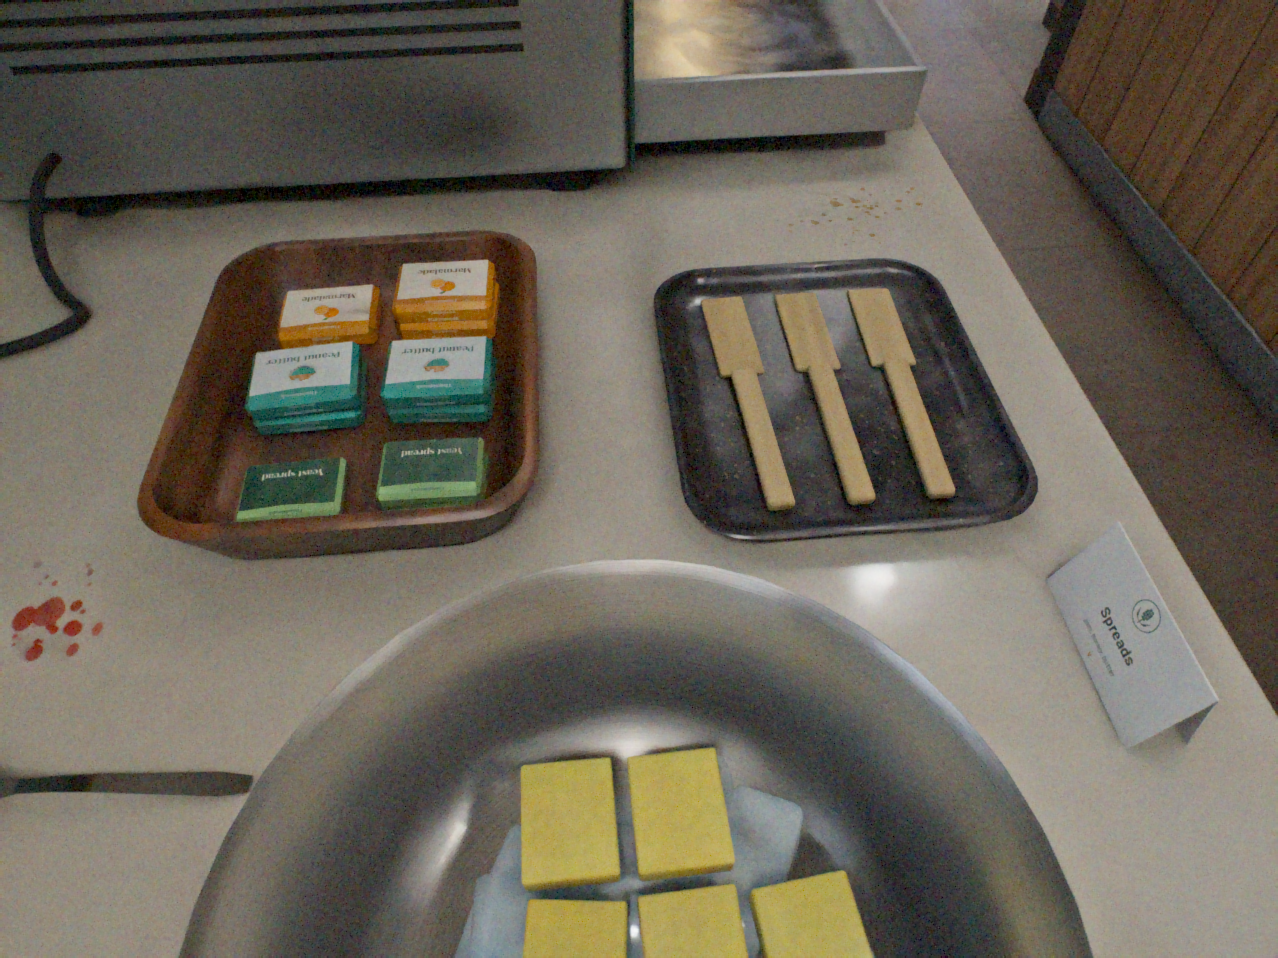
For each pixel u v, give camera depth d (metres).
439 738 0.278
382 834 0.271
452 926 0.274
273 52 0.455
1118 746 0.314
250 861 0.215
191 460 0.372
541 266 0.502
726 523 0.367
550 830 0.240
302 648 0.342
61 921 0.279
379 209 0.541
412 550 0.372
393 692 0.251
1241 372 1.698
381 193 0.553
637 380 0.440
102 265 0.506
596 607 0.272
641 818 0.242
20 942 0.275
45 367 0.449
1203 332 1.795
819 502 0.380
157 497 0.346
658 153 0.582
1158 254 1.917
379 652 0.245
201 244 0.519
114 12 0.433
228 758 0.313
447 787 0.291
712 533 0.377
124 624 0.350
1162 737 0.316
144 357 0.454
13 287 0.493
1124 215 2.027
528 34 0.459
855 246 0.512
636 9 0.651
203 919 0.202
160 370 0.447
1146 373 1.734
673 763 0.252
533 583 0.261
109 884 0.286
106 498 0.392
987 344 0.455
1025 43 2.699
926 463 0.387
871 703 0.255
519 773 0.304
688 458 0.387
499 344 0.443
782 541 0.374
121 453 0.410
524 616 0.267
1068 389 0.433
